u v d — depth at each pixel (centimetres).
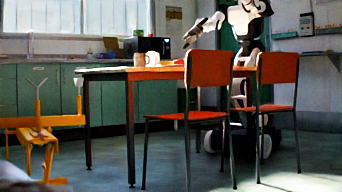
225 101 576.1
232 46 563.0
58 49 489.6
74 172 286.2
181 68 260.2
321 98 434.9
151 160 328.8
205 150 366.7
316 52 408.1
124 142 426.7
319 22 434.9
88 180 262.9
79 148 390.4
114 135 474.2
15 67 400.4
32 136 138.0
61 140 435.5
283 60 251.0
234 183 231.7
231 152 232.8
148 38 507.6
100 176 274.6
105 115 460.2
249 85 304.4
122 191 236.0
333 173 247.3
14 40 456.8
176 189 238.2
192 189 236.8
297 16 461.1
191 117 224.9
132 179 242.9
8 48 452.4
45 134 139.6
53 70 425.0
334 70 419.7
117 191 236.1
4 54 447.8
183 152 360.8
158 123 510.9
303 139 395.6
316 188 217.5
